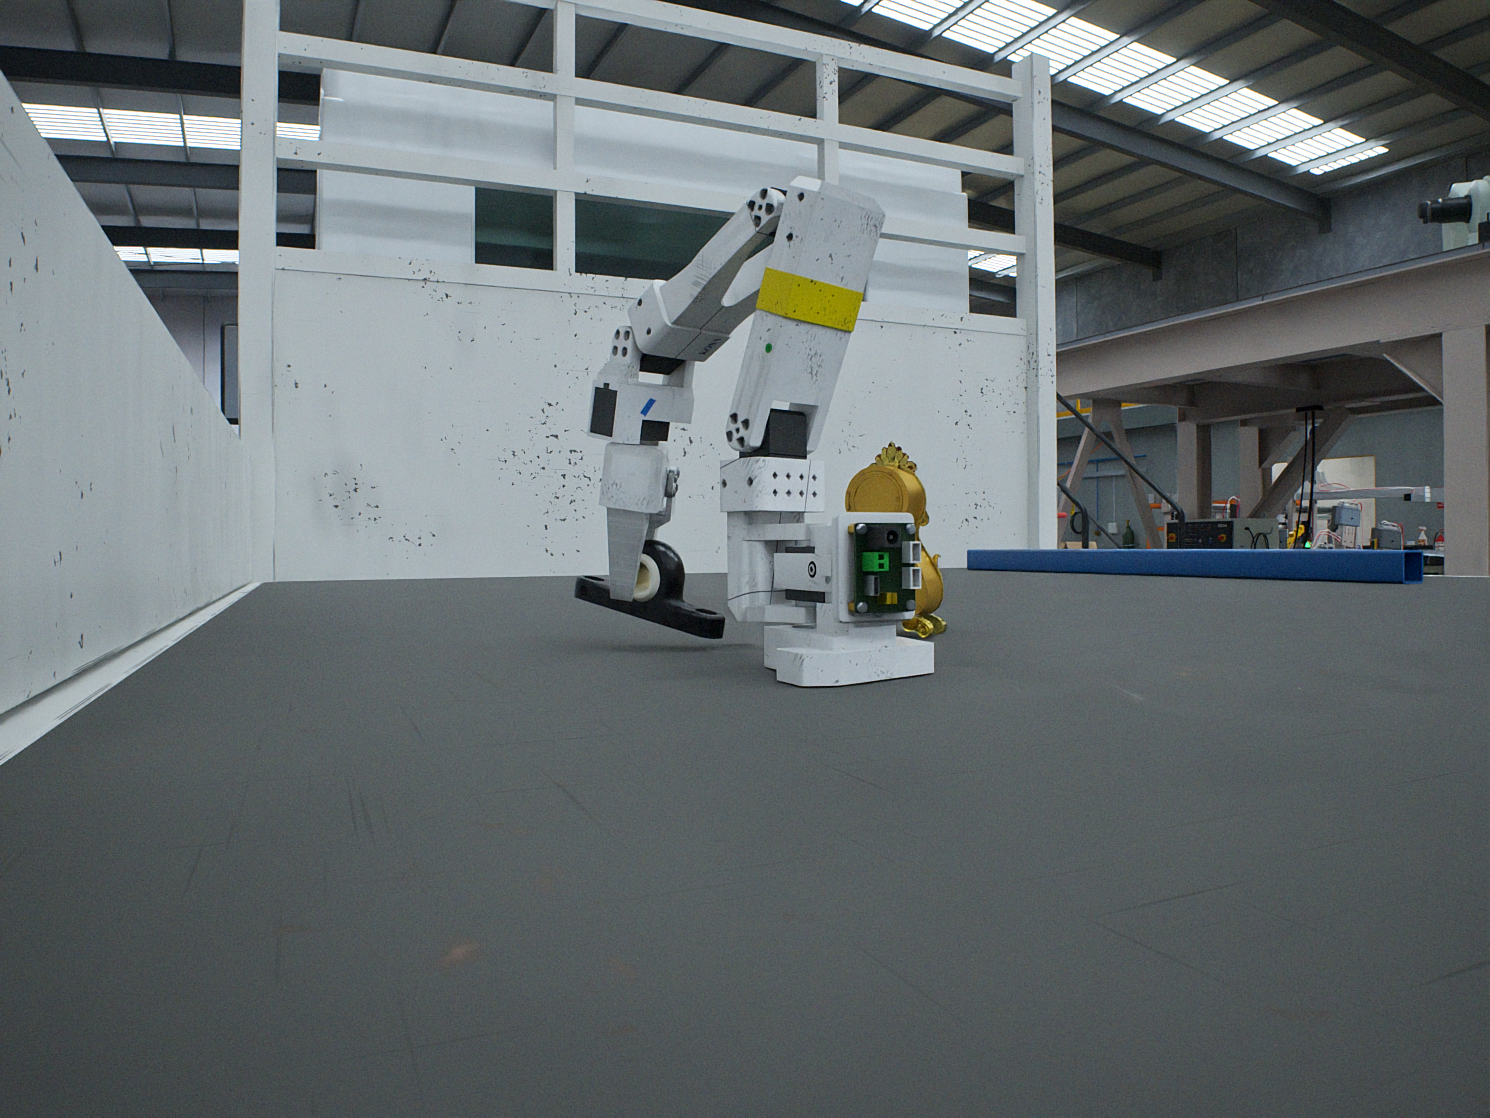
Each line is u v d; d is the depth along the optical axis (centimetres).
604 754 32.1
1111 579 175.9
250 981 15.1
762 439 53.9
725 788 27.5
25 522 40.0
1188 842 21.9
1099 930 17.0
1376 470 1449.0
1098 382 710.2
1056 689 45.2
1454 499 485.2
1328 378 777.6
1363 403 750.2
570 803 25.9
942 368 267.0
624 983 15.1
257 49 195.9
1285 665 52.5
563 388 226.4
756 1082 12.3
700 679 49.9
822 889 19.3
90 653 51.6
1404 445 1410.7
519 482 222.7
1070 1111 11.5
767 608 54.1
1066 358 737.7
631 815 24.8
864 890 19.2
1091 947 16.3
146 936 16.8
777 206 51.7
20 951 15.9
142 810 25.0
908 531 47.6
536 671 53.5
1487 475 471.7
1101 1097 11.7
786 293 51.0
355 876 20.1
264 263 197.3
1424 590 127.0
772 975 15.4
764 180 261.1
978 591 137.2
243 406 196.1
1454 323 492.0
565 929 17.3
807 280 51.2
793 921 17.6
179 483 88.3
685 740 34.3
